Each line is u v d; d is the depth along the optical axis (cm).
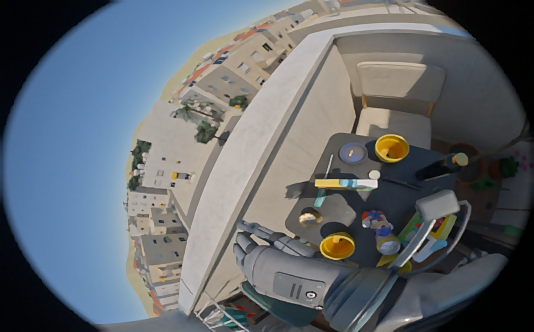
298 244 10.0
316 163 55.1
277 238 11.5
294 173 44.5
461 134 33.2
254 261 9.1
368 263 27.2
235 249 13.4
